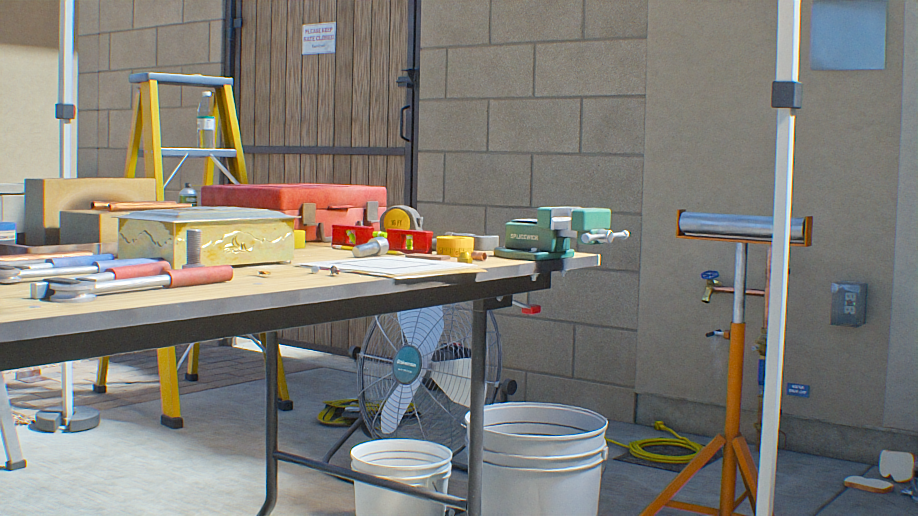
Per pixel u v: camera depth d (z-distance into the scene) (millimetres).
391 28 4337
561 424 2348
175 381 3500
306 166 4673
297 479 2958
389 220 2055
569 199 3818
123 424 3498
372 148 4423
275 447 2134
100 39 5496
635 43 3621
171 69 5142
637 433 3557
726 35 3418
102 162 5534
